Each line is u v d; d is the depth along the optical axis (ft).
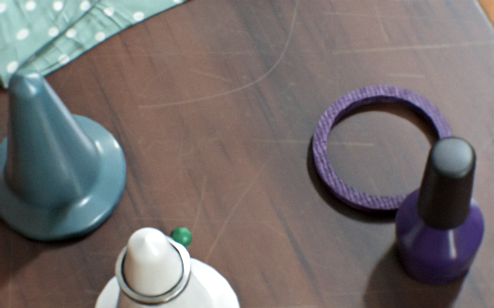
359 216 1.519
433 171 1.312
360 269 1.490
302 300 1.475
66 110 1.443
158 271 1.294
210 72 1.614
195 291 1.373
